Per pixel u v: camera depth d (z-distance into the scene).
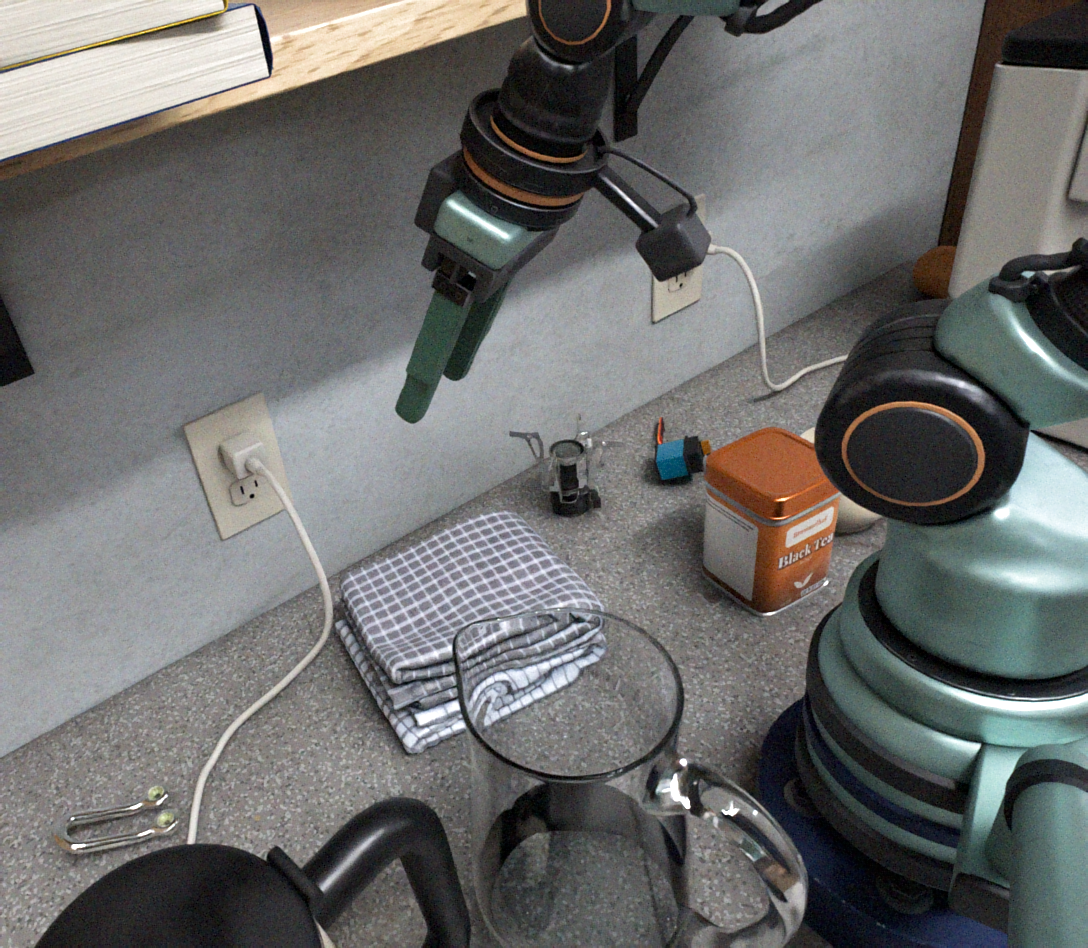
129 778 0.666
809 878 0.475
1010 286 0.325
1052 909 0.220
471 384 0.815
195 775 0.657
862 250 1.064
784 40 0.847
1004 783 0.373
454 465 0.846
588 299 0.850
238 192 0.621
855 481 0.377
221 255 0.634
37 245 0.565
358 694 0.693
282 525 0.765
